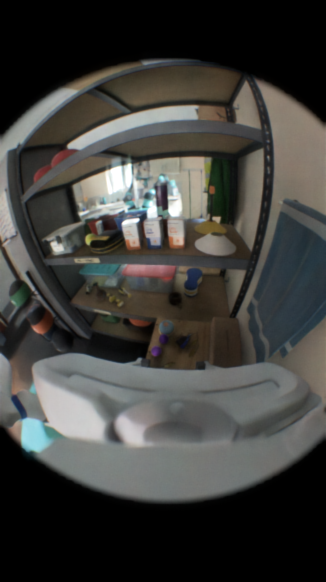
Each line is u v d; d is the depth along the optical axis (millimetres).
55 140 335
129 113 357
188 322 635
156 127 216
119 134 231
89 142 1449
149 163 2374
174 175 2509
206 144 389
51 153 421
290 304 200
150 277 838
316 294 131
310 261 143
